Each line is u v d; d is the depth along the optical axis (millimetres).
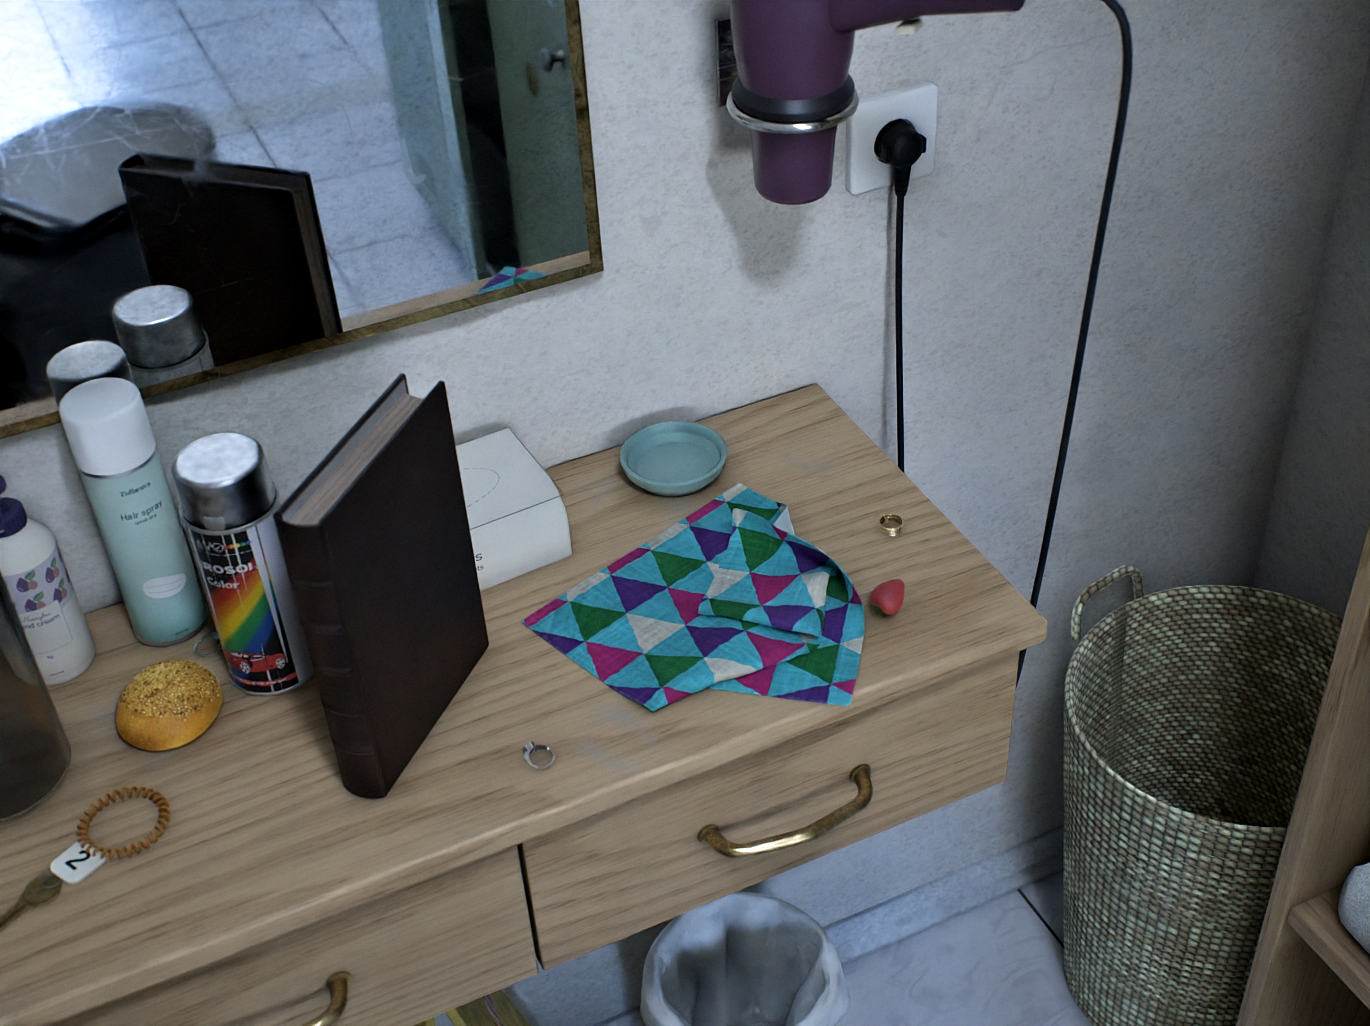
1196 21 1452
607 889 1223
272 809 1135
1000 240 1497
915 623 1245
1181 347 1684
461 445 1344
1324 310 1723
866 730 1249
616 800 1143
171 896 1082
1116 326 1626
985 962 2006
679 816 1211
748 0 1133
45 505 1239
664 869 1239
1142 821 1622
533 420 1387
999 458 1661
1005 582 1275
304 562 1006
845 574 1252
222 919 1065
